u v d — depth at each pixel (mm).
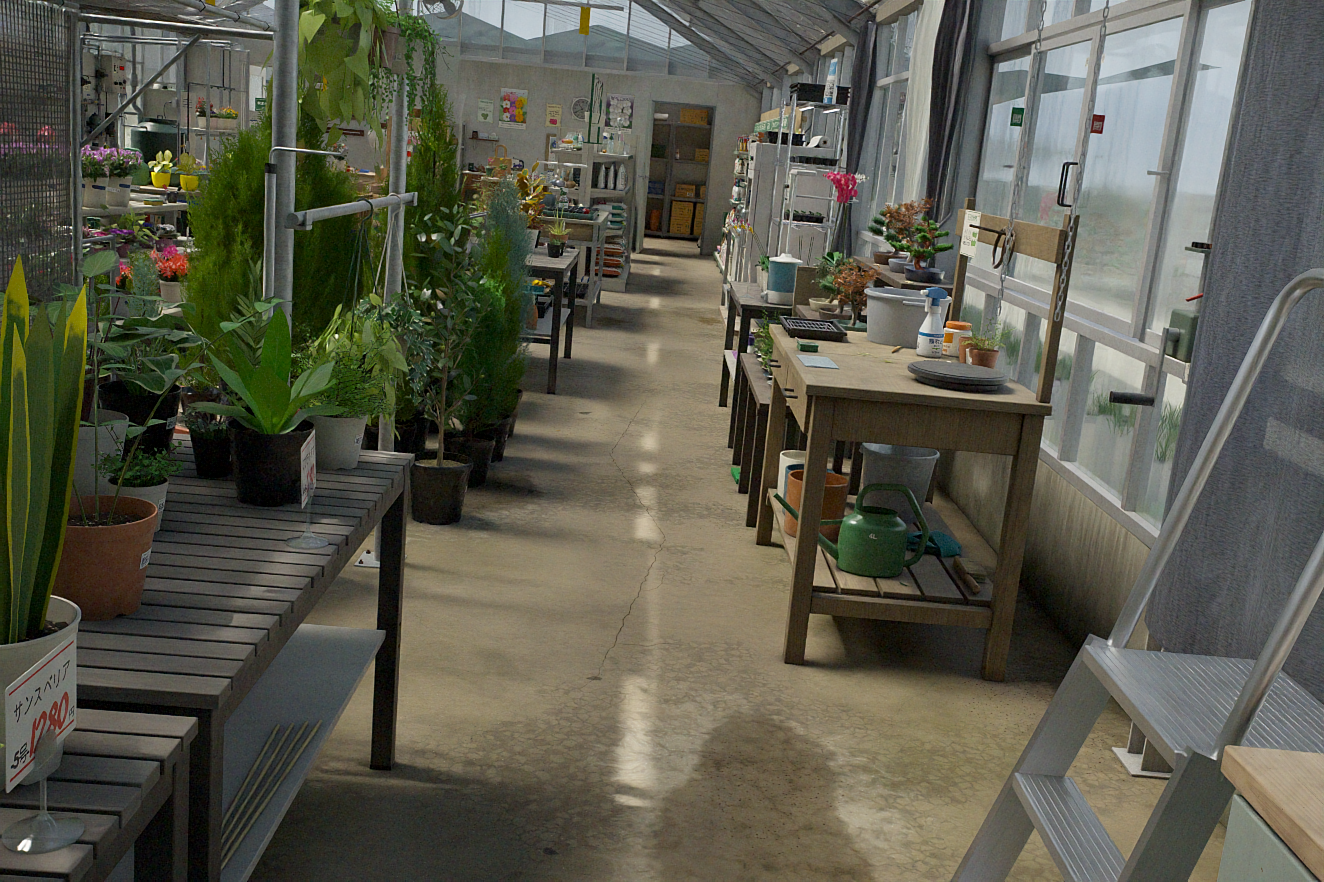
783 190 8572
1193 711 1518
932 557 3973
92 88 14400
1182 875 1412
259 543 2054
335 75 2976
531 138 17470
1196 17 3532
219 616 1745
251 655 1648
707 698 3322
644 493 5235
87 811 1249
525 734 3030
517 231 5830
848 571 3740
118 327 2264
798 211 9118
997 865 1801
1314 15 2415
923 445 3474
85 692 1512
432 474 4490
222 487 2341
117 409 2409
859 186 8724
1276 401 2486
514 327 5495
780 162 8997
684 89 17339
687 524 4856
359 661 2561
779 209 9446
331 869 2417
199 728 1528
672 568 4328
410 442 5085
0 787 1264
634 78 17305
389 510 2678
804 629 3576
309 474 2059
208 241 4485
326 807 2632
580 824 2654
